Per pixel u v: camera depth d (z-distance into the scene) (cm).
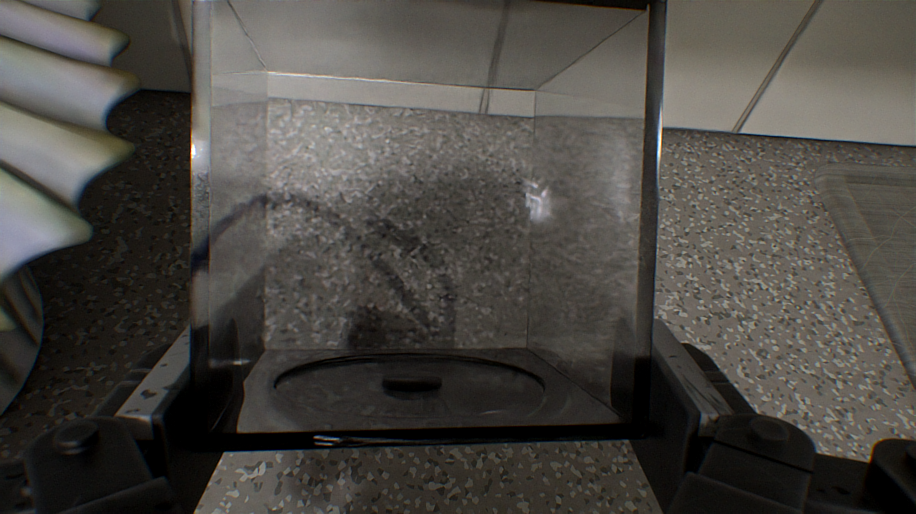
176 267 28.7
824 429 28.7
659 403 11.1
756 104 37.6
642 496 25.8
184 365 10.7
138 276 28.2
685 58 34.6
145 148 32.4
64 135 16.3
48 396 24.7
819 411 29.2
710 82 36.0
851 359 31.2
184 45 32.5
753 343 30.9
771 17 32.9
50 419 24.2
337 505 23.9
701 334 30.7
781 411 28.9
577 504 25.2
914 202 38.1
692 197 36.0
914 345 31.7
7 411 24.2
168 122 33.6
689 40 33.7
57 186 16.0
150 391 10.0
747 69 35.5
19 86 16.5
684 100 37.0
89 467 8.1
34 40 17.9
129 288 27.8
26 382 24.9
